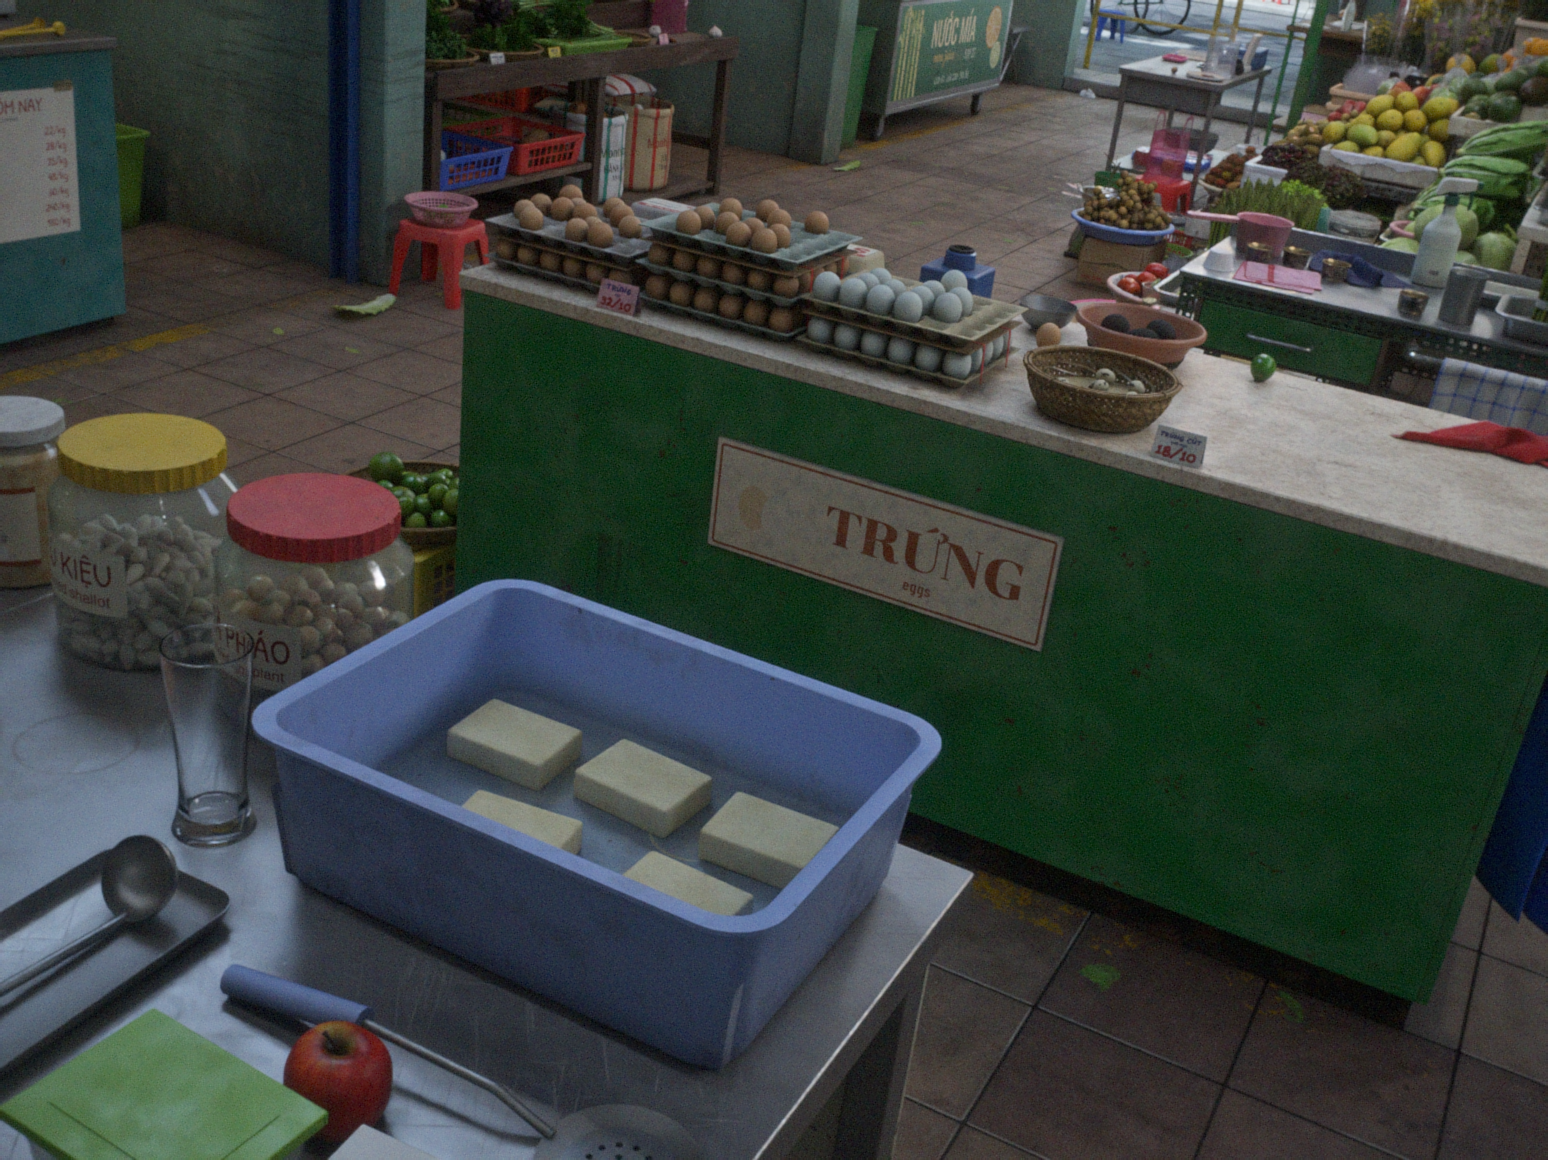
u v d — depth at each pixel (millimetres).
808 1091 1071
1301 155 6409
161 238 5833
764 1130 1033
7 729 1343
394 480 3448
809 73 8256
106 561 1397
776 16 8290
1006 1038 2472
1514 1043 2599
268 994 1062
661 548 2920
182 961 1114
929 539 2652
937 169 8669
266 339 4977
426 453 4302
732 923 1001
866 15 8870
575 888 1054
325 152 5583
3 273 4503
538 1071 1058
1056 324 2966
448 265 5418
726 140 8653
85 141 4616
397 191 5511
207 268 5570
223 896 1158
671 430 2826
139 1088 922
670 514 2886
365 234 5556
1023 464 2539
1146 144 10189
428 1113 1014
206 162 5850
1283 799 2523
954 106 10701
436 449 4336
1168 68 7967
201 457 1418
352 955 1139
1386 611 2352
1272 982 2670
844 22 8137
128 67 5873
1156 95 7840
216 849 1230
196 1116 908
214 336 4948
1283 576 2405
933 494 2630
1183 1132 2333
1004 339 2770
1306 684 2444
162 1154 881
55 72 4463
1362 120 6152
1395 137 6084
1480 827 2393
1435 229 3837
